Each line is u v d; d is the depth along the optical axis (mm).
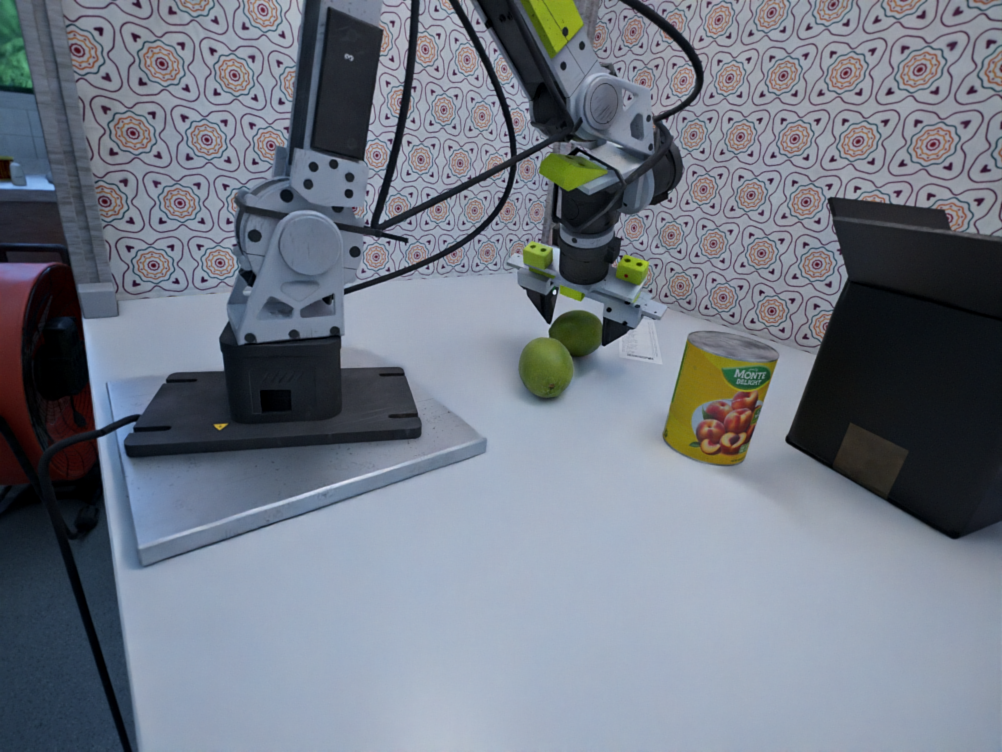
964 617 306
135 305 690
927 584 330
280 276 354
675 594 302
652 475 421
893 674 264
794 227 778
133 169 662
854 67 685
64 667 1112
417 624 266
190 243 733
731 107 821
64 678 1090
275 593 275
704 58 841
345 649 248
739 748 222
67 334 1436
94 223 626
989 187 602
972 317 355
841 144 712
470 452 415
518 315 826
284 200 343
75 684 1081
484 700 231
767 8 755
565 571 311
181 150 686
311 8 340
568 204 504
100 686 1082
